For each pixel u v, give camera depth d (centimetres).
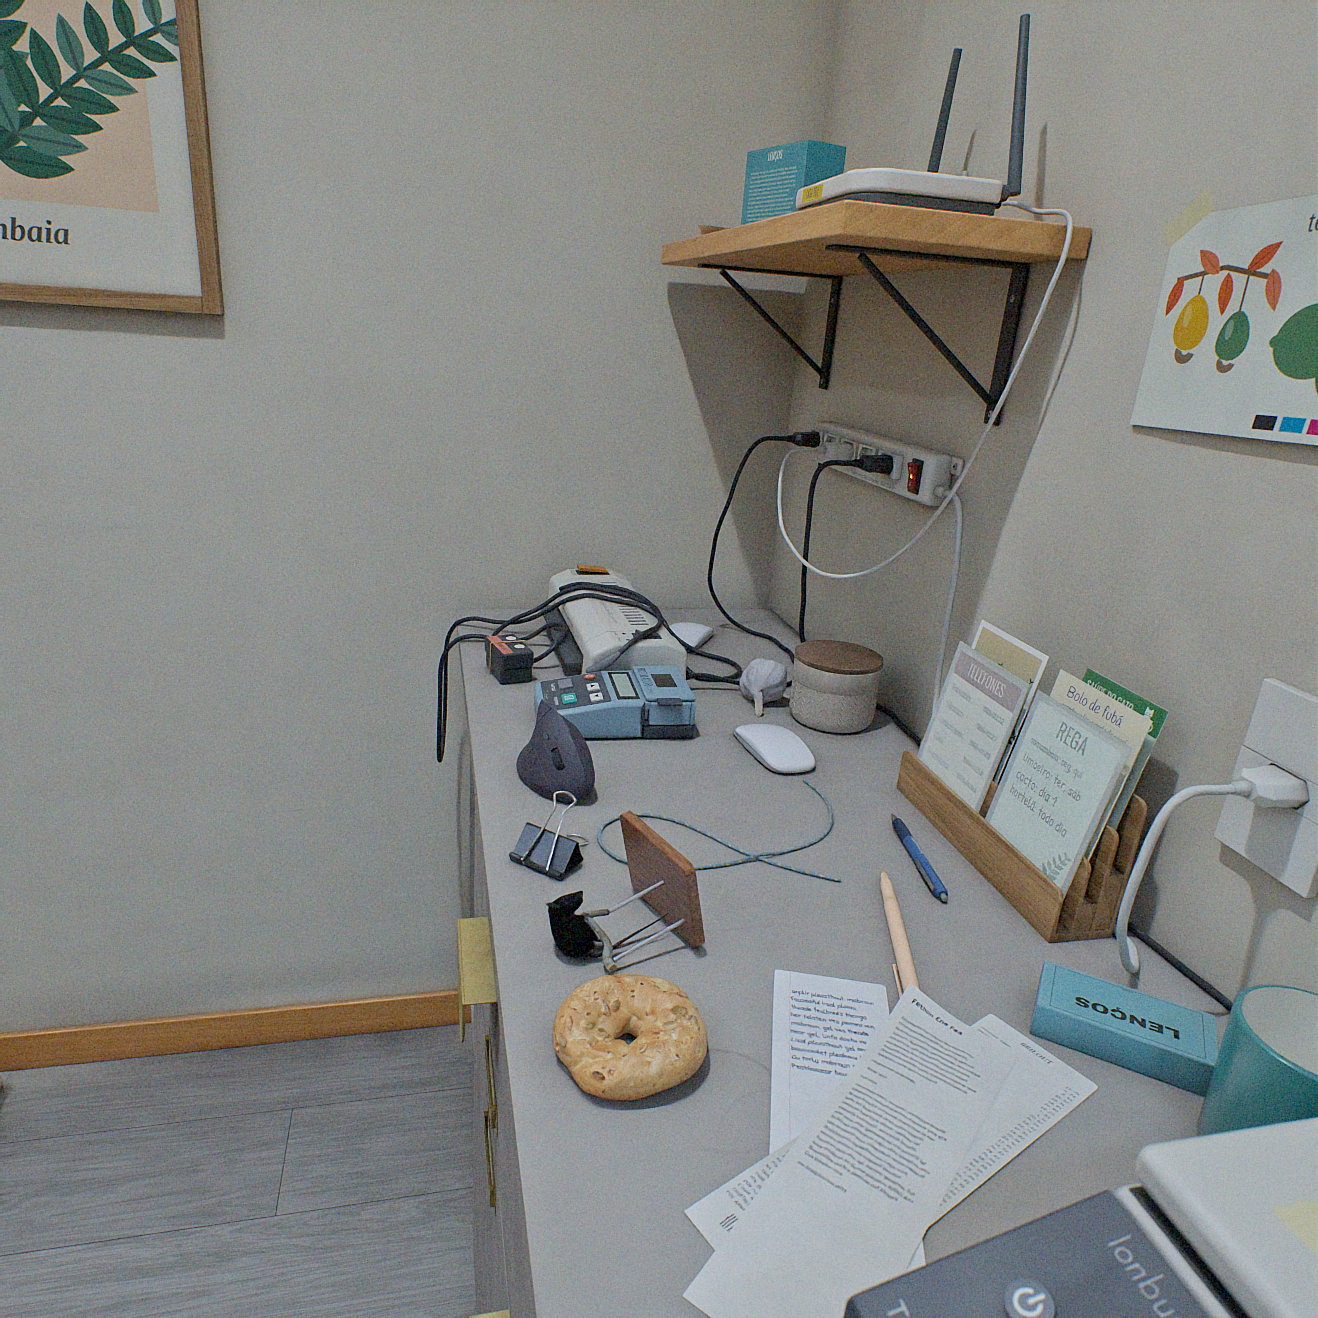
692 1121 52.5
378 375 126.6
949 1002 63.5
